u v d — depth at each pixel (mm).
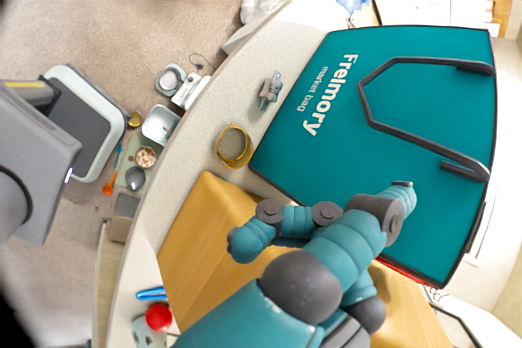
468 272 826
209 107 211
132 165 752
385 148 166
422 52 176
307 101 261
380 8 1951
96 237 591
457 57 143
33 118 99
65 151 155
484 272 733
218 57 960
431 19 1597
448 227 102
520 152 892
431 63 149
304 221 60
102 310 240
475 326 340
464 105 126
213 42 898
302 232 59
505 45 1240
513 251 638
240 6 909
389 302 105
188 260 154
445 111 138
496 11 975
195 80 775
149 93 735
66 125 325
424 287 849
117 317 130
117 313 131
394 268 825
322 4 282
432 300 600
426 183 129
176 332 235
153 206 183
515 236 680
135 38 569
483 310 559
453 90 138
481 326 335
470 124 118
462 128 122
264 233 55
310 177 205
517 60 1085
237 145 260
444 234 102
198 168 223
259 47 231
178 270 153
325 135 217
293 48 274
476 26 1199
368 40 241
